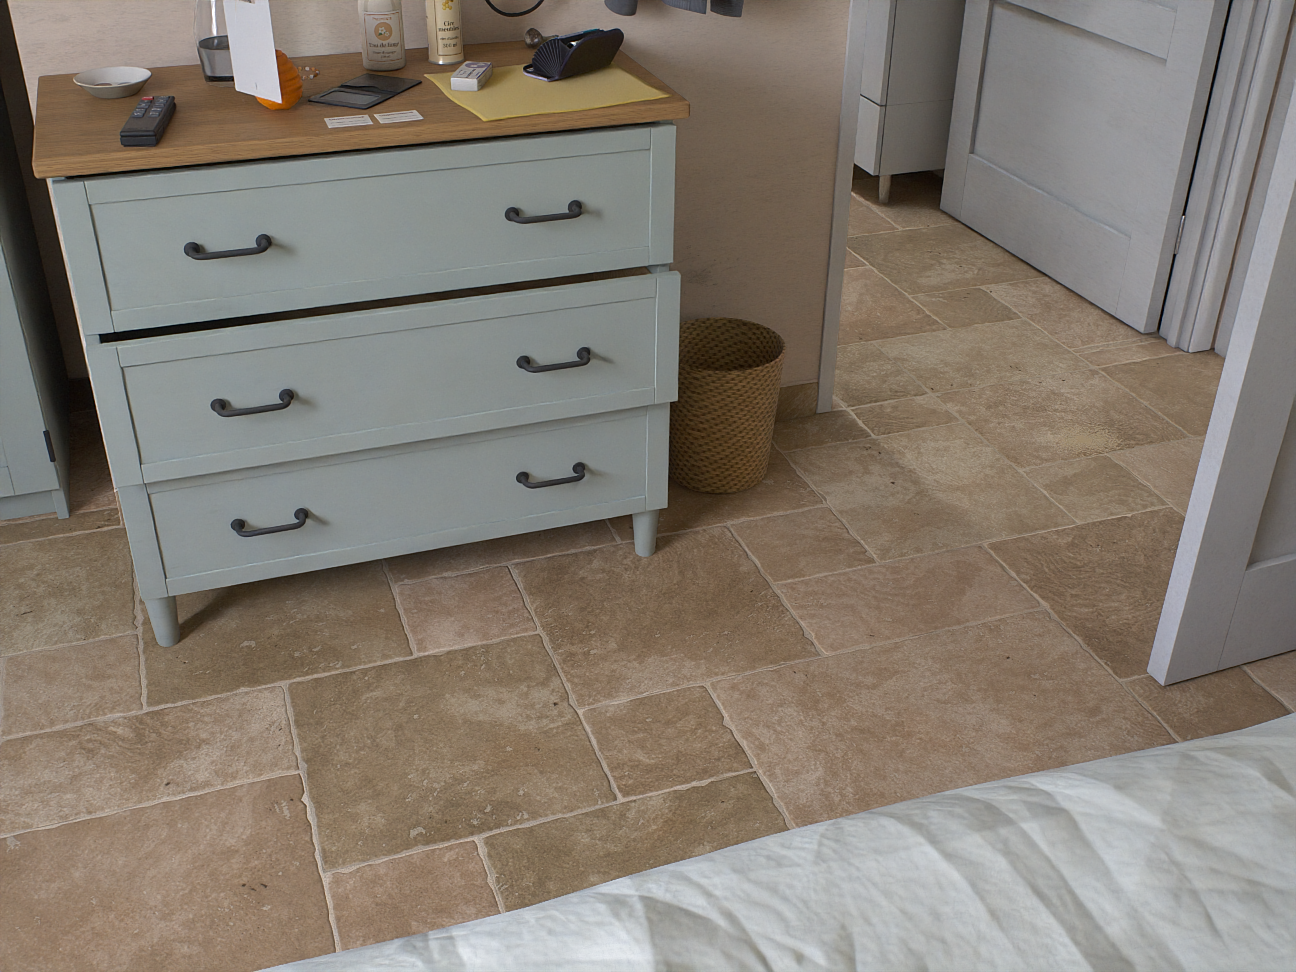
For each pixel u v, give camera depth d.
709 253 2.677
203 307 1.957
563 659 2.231
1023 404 2.995
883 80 3.819
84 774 1.995
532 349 2.128
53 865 1.847
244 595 2.371
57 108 1.969
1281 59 2.899
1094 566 2.472
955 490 2.688
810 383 2.897
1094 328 3.333
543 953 0.941
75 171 1.797
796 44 2.522
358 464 2.167
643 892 1.005
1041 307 3.435
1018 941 1.004
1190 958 1.003
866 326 3.329
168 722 2.092
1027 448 2.832
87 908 1.785
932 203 4.064
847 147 2.652
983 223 3.814
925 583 2.422
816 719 2.113
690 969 0.936
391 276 2.031
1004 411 2.967
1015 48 3.566
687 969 0.936
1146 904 1.032
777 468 2.753
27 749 2.038
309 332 1.990
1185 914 1.028
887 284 3.548
